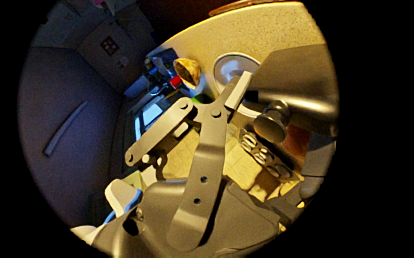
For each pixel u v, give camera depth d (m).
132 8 1.450
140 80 1.852
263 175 0.252
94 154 0.798
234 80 0.051
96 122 1.177
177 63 0.353
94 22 1.080
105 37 1.610
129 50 2.180
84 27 0.939
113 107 1.963
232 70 0.183
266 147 0.187
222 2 0.450
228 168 0.382
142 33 2.054
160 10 1.180
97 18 1.039
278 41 0.056
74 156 0.519
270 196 0.164
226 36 0.131
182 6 0.815
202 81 0.392
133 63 2.457
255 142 0.241
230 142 0.471
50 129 0.365
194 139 0.617
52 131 0.382
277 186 0.172
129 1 0.860
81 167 0.522
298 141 0.059
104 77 2.211
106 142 1.136
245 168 0.332
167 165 0.586
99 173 0.679
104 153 0.963
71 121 0.690
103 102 1.676
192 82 0.396
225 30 0.121
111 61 2.086
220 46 0.165
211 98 0.437
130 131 1.188
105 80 2.274
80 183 0.391
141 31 2.005
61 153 0.386
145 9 1.441
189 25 1.089
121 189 0.061
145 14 1.669
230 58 0.155
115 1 0.642
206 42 0.191
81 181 0.416
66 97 0.746
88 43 1.421
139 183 0.278
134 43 2.129
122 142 1.111
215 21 0.119
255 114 0.186
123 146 1.073
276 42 0.060
